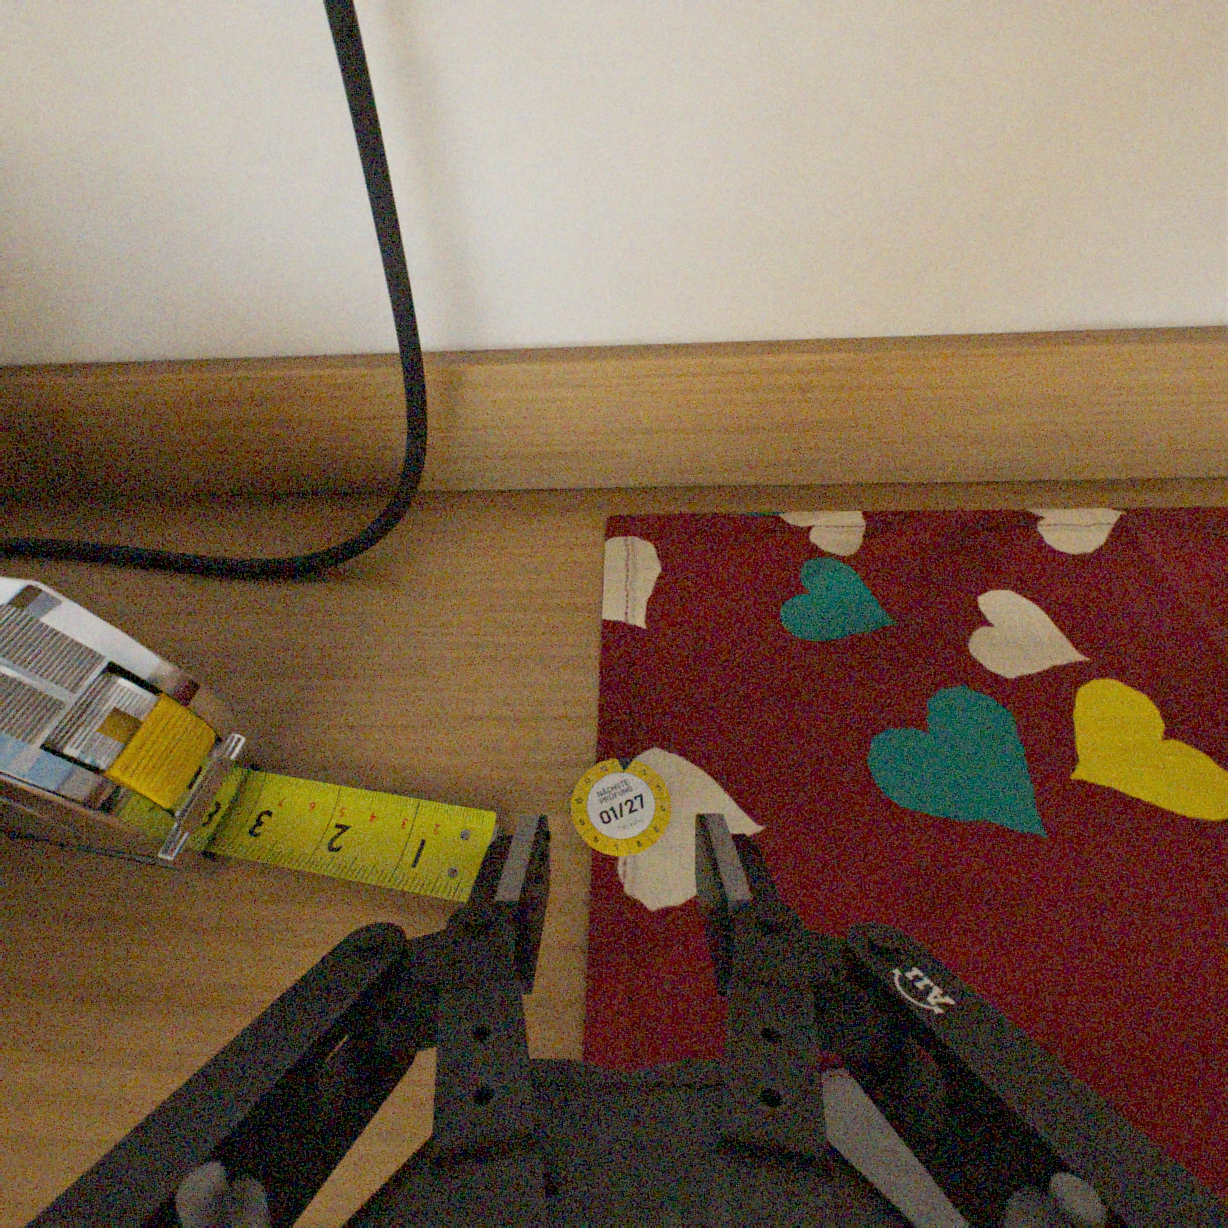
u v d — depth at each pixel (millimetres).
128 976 158
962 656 204
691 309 222
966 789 176
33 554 261
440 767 190
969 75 168
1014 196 190
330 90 176
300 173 193
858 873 164
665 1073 83
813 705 196
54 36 169
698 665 207
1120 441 239
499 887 123
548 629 222
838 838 170
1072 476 253
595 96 175
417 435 211
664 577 233
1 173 196
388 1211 67
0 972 161
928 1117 94
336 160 190
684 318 225
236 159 190
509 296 221
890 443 244
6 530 273
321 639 225
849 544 239
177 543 262
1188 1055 136
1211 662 198
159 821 145
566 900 164
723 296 218
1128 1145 71
